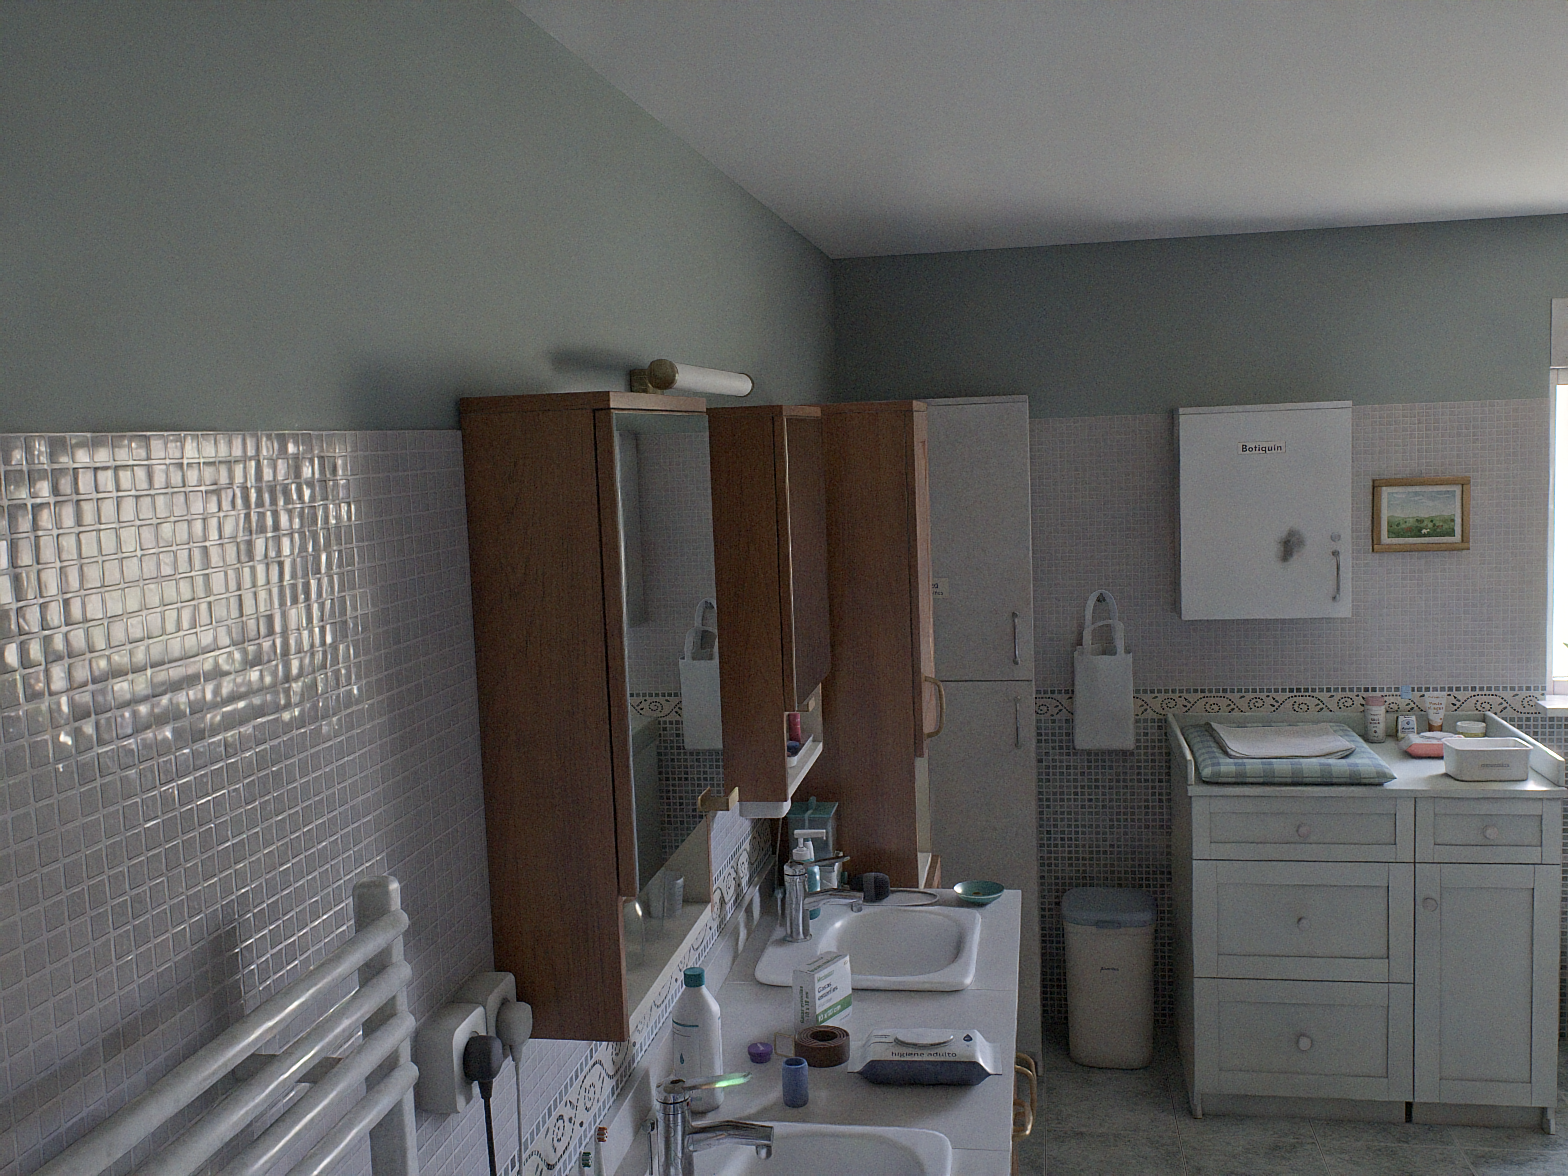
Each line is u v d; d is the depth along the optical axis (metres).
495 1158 1.591
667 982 2.316
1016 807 4.051
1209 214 3.766
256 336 1.156
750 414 2.524
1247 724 4.221
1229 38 2.027
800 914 2.771
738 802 2.874
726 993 2.581
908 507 3.071
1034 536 4.369
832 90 2.240
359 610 1.302
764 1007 2.511
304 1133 0.992
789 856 3.064
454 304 1.549
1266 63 2.179
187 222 1.065
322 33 1.274
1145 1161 3.642
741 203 3.067
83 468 0.932
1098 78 2.231
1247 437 4.057
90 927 0.929
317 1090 1.027
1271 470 4.055
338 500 1.268
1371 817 3.678
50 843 0.893
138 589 0.986
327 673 1.242
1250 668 4.297
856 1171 1.995
